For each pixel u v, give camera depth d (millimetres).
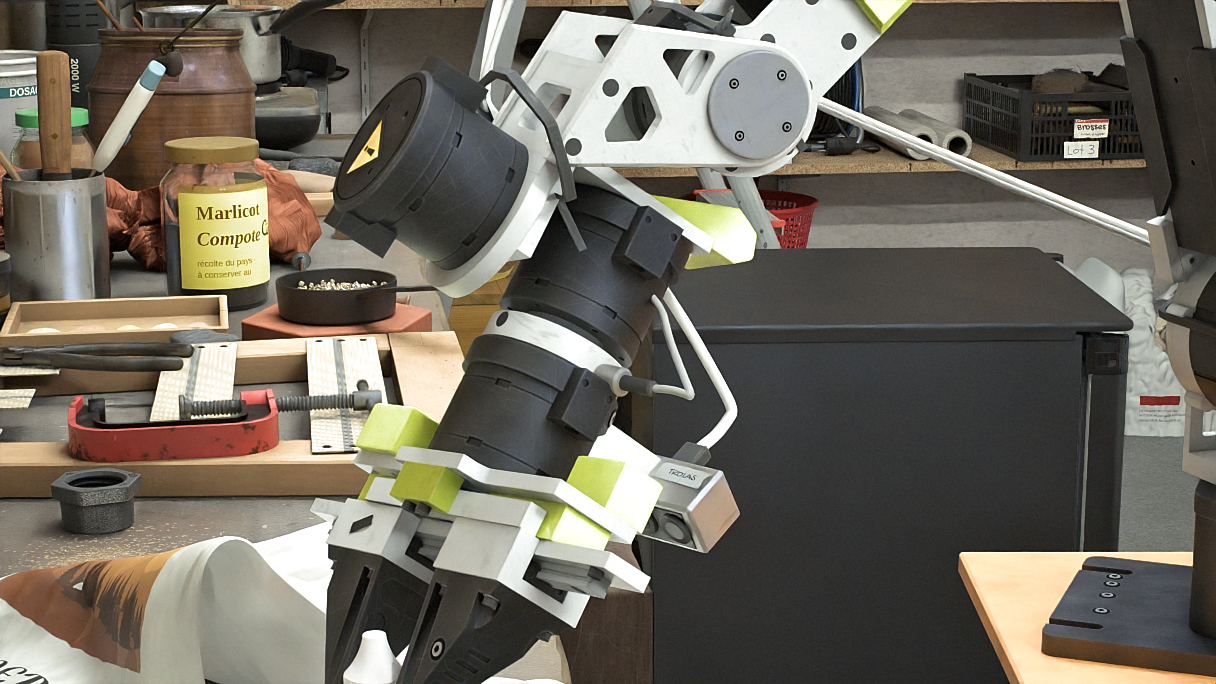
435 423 895
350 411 1437
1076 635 1031
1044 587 1130
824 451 3027
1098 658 1025
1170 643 1020
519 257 852
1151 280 5025
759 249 3544
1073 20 5116
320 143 2923
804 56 870
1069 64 5137
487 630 806
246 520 1287
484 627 804
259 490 1331
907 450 3031
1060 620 1053
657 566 3051
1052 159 4702
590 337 870
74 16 2593
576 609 817
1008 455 3038
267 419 1347
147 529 1270
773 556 3055
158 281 1995
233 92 2415
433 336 1666
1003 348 3006
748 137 858
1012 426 3030
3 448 1357
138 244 2030
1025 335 3000
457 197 834
